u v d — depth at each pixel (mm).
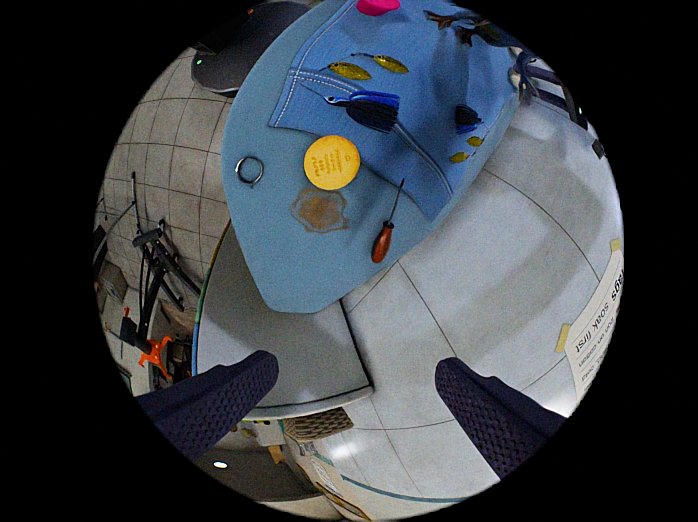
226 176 123
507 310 181
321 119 121
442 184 227
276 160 137
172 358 1278
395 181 200
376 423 305
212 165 594
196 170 551
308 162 142
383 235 241
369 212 225
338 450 366
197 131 404
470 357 208
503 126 165
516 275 181
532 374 100
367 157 166
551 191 124
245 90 71
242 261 430
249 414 156
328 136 130
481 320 215
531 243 164
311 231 213
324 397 277
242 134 102
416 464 148
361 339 445
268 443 895
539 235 151
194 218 721
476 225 256
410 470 141
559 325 91
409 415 249
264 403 197
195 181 587
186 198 610
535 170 147
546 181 130
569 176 80
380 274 441
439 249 316
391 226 232
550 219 131
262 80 71
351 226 232
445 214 285
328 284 306
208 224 806
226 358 220
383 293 418
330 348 395
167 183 458
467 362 209
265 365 66
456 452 111
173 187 505
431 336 285
